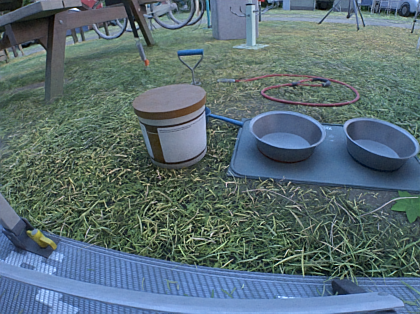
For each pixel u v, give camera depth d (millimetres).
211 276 283
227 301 185
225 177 449
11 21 732
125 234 357
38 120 799
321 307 156
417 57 1240
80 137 656
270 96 755
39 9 688
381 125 465
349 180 395
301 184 409
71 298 263
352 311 147
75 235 359
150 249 308
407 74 923
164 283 280
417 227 291
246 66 1041
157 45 2055
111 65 1487
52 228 374
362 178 394
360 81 828
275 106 693
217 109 708
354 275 256
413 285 223
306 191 392
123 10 1563
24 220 333
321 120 598
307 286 253
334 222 307
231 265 298
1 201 293
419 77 836
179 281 281
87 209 409
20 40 806
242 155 495
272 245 315
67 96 984
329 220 335
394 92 729
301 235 320
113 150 573
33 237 309
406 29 2879
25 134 734
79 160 551
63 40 1001
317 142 424
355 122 481
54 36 940
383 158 372
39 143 648
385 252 272
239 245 323
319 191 387
